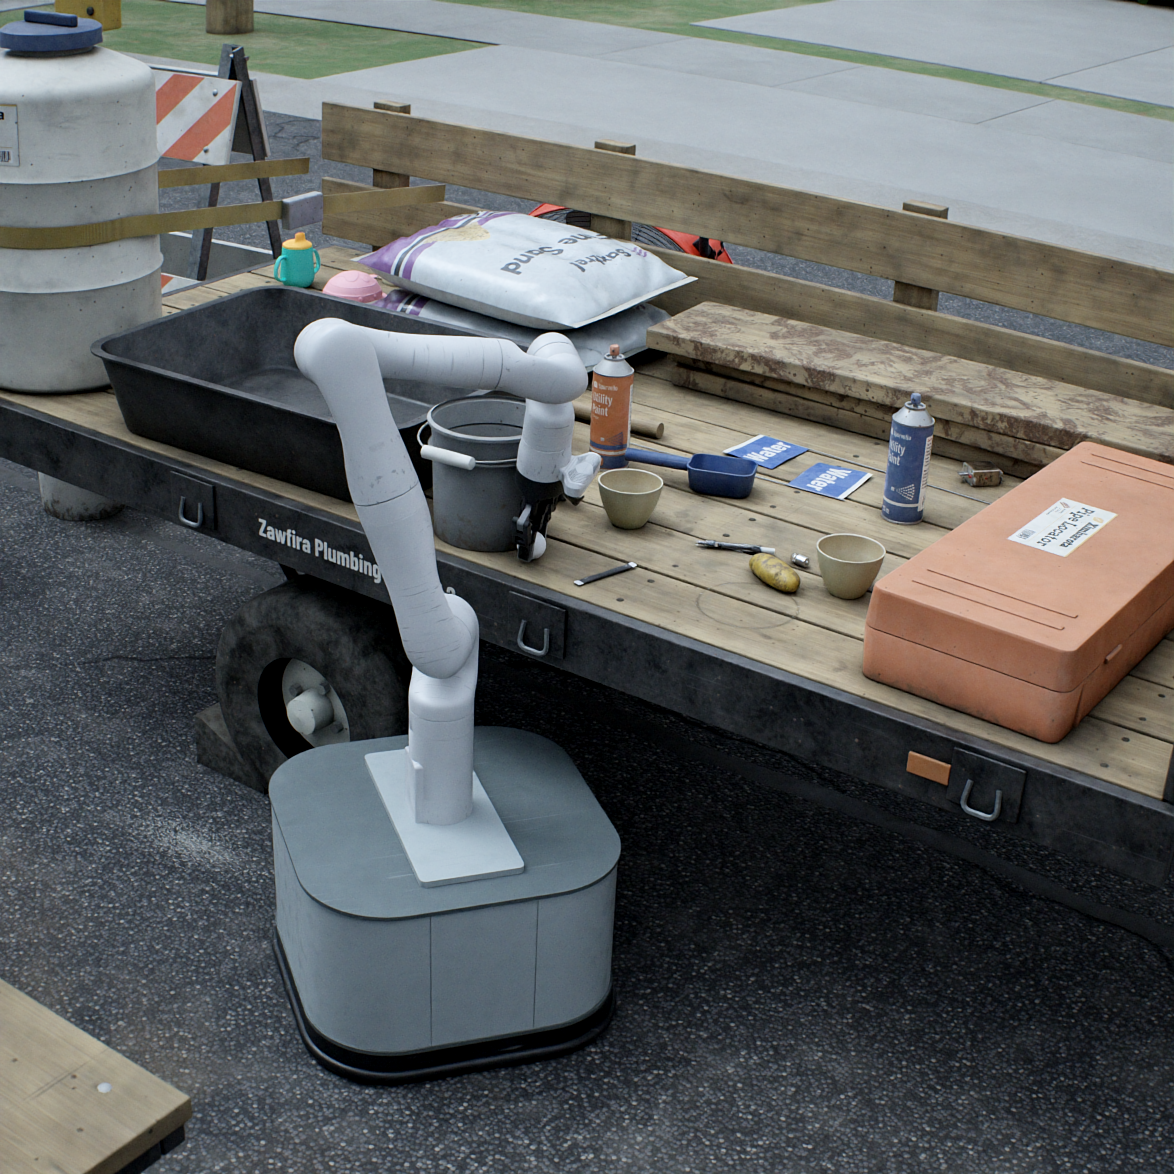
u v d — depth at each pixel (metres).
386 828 2.608
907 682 2.379
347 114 4.030
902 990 2.796
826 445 3.193
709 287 3.647
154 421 3.033
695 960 2.847
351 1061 2.534
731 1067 2.617
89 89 3.036
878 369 3.227
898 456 2.849
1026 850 3.167
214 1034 2.619
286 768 2.740
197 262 4.243
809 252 3.490
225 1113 2.466
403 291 3.626
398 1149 2.425
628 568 2.686
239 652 3.075
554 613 2.594
